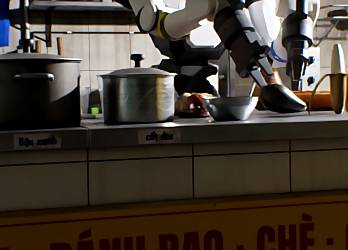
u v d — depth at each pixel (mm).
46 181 1314
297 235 1450
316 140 1464
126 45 3581
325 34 3768
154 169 1370
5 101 1334
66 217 1318
